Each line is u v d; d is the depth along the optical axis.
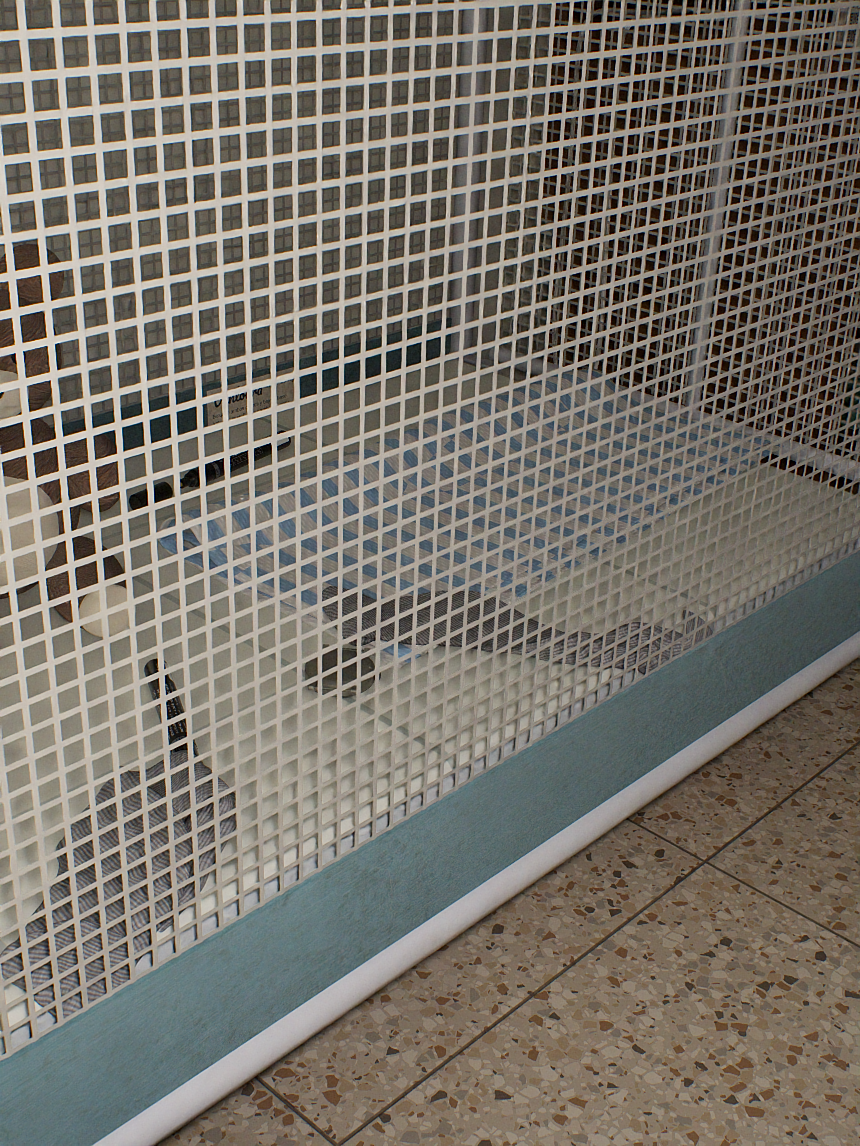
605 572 1.025
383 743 0.819
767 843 1.162
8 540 0.488
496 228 1.578
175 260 1.276
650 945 1.048
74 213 0.463
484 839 0.779
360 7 1.331
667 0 1.625
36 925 0.666
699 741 0.931
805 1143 0.891
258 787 0.628
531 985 1.007
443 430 1.192
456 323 1.501
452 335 1.509
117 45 1.104
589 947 1.044
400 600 0.955
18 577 0.911
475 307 1.598
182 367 1.259
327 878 0.686
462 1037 0.960
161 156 0.480
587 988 1.006
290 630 0.933
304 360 1.361
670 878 1.118
